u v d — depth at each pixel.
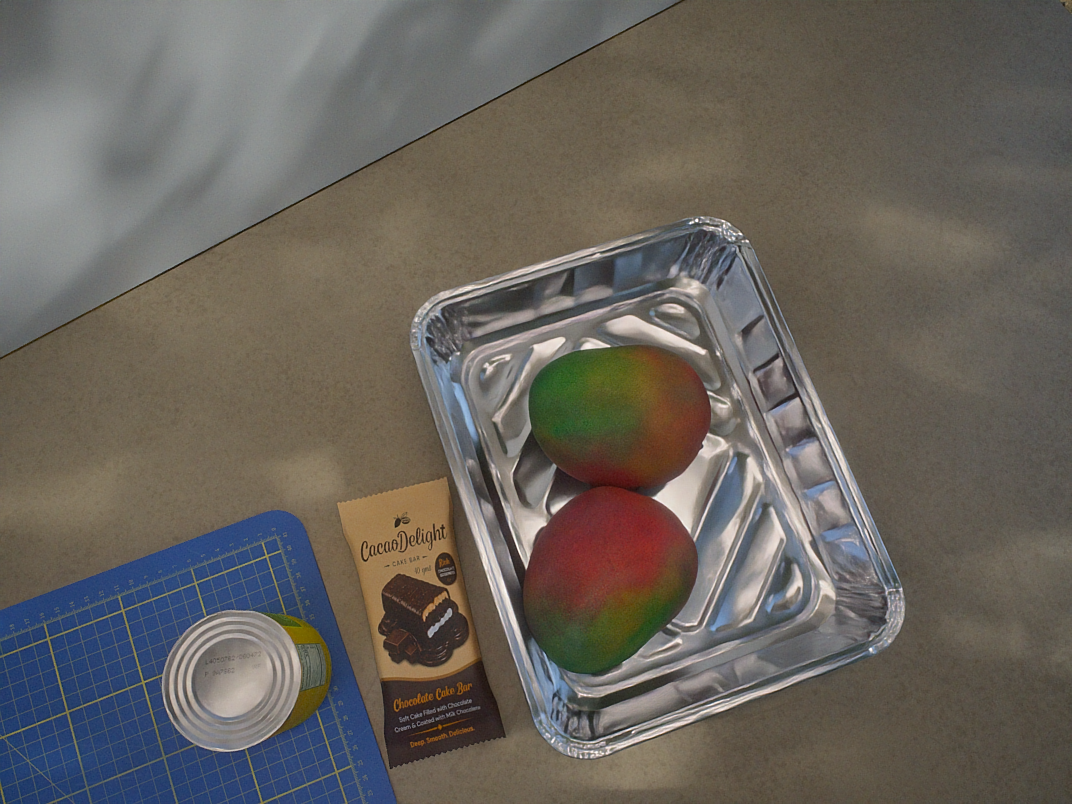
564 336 0.651
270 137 0.585
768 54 0.725
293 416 0.629
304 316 0.648
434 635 0.570
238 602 0.592
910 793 0.584
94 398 0.625
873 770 0.586
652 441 0.550
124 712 0.571
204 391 0.630
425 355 0.588
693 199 0.688
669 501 0.625
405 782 0.571
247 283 0.653
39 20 0.414
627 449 0.551
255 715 0.479
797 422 0.606
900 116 0.715
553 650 0.534
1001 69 0.732
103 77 0.464
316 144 0.621
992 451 0.647
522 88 0.706
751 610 0.608
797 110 0.712
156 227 0.600
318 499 0.615
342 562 0.604
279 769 0.566
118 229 0.579
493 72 0.668
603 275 0.633
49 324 0.628
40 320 0.618
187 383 0.631
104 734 0.567
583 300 0.653
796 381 0.595
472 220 0.674
